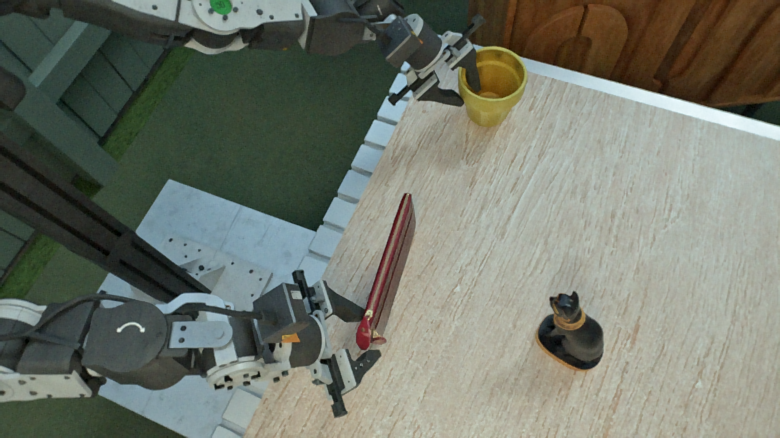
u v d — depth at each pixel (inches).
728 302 28.77
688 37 49.49
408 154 34.10
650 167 32.45
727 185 31.59
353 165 34.09
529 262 30.52
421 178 33.30
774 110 66.85
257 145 70.40
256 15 23.03
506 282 30.13
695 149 32.73
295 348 21.87
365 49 75.84
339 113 71.56
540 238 31.08
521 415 27.19
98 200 68.68
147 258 33.26
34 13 21.48
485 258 30.82
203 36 23.21
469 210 32.15
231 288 42.16
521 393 27.63
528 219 31.63
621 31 47.09
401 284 30.54
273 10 23.40
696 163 32.34
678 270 29.69
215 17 22.20
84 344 19.92
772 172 31.72
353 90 72.98
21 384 19.13
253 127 71.65
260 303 19.78
